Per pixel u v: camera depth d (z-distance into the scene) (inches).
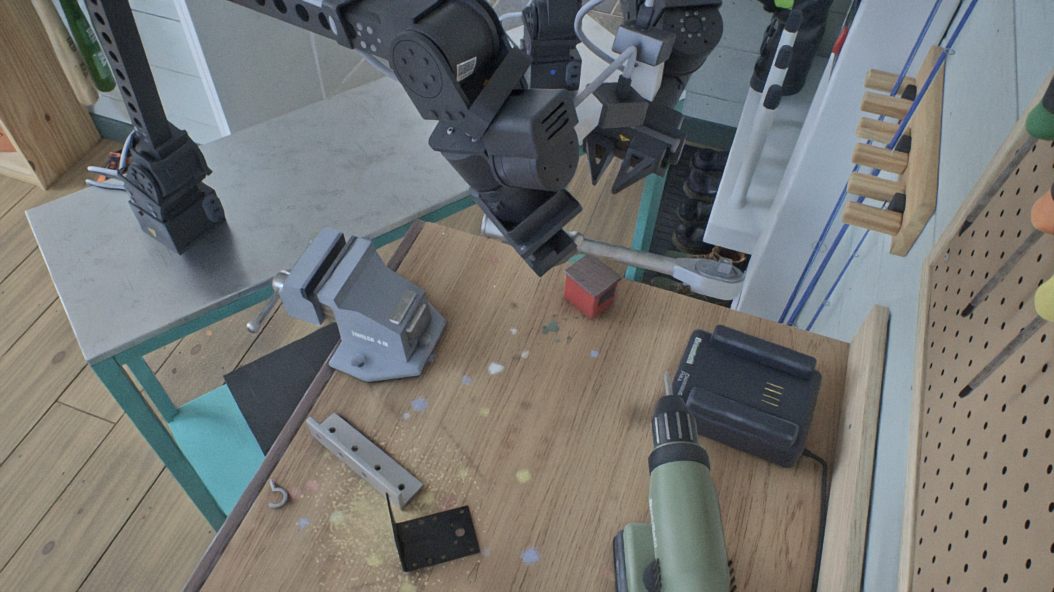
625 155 31.25
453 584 34.18
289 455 37.88
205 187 47.41
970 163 34.11
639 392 40.26
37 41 91.26
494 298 43.93
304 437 38.48
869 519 32.79
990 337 23.69
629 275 74.55
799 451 36.07
